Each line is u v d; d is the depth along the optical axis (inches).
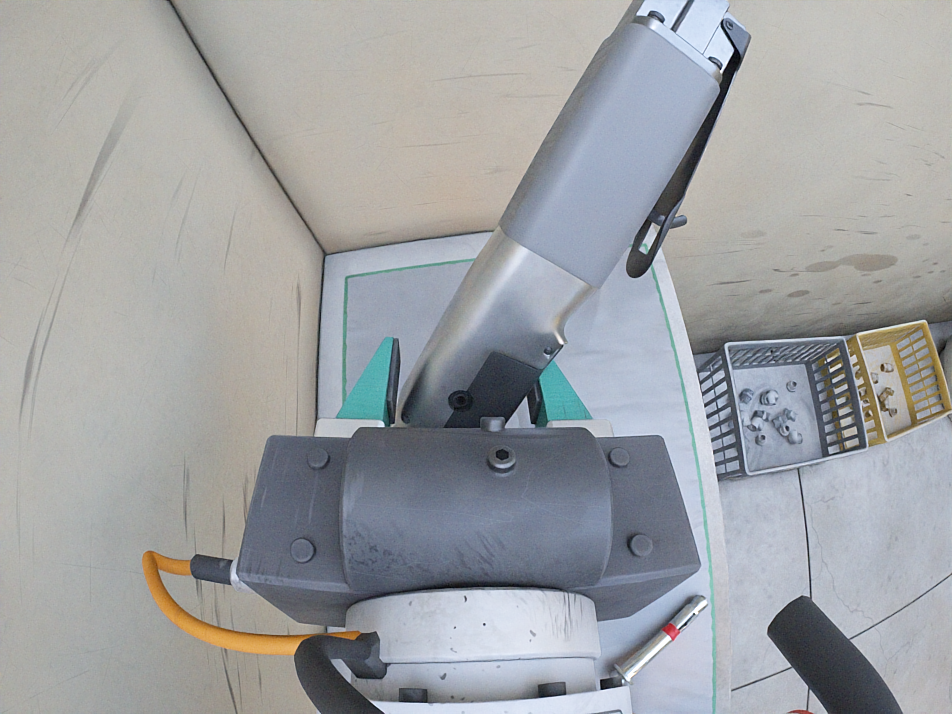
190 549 9.13
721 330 36.41
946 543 29.88
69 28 4.75
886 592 30.27
